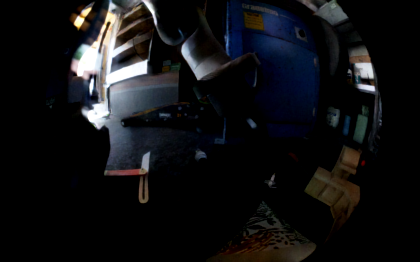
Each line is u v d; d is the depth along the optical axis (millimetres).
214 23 784
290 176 223
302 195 142
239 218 133
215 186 225
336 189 65
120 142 377
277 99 337
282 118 351
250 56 98
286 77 311
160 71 806
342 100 626
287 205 134
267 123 367
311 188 135
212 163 321
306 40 244
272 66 310
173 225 110
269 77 322
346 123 367
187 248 65
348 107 508
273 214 89
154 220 108
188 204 167
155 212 128
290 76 307
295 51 275
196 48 132
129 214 96
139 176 205
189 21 129
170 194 186
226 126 387
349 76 267
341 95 588
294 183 192
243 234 61
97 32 74
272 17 248
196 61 142
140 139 444
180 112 620
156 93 815
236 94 143
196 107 614
